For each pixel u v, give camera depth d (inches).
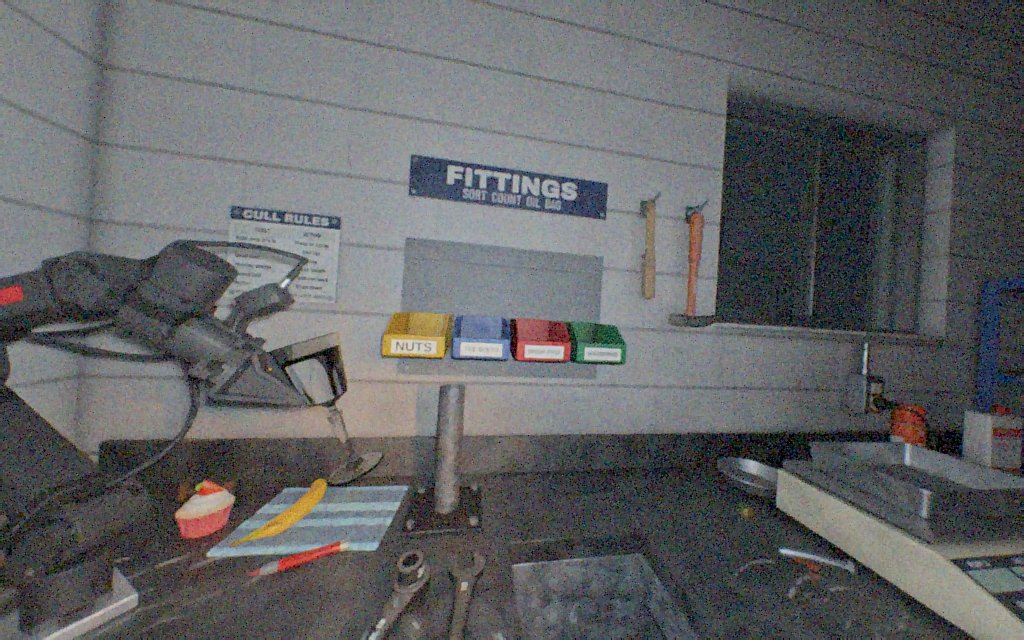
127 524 14.78
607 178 32.41
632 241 32.97
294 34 27.00
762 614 16.62
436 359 29.26
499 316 30.33
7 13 19.61
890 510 19.44
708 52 34.54
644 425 33.33
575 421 31.90
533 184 30.81
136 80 24.95
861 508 20.82
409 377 28.89
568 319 31.62
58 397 23.15
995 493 18.73
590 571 21.87
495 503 25.05
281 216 26.79
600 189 32.11
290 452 26.62
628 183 32.85
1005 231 43.35
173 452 25.07
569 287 31.63
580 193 31.71
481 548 20.13
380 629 13.44
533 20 30.88
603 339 29.06
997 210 43.04
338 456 27.31
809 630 15.87
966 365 42.09
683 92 33.99
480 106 29.97
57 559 13.15
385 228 28.45
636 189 33.02
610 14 32.38
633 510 25.21
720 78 34.84
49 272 13.26
